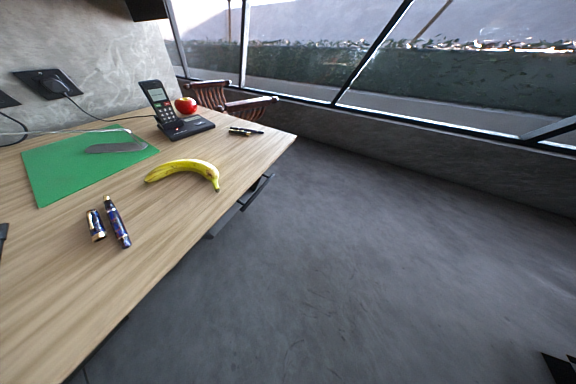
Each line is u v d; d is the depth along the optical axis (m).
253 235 0.765
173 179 0.275
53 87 0.348
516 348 0.485
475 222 0.825
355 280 0.622
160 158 0.325
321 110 1.246
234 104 0.670
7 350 0.123
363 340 0.497
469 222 0.825
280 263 0.669
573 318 0.539
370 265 0.664
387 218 0.841
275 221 0.825
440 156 0.997
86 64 0.387
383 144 1.152
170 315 0.541
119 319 0.143
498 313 0.548
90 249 0.183
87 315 0.139
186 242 0.189
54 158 0.318
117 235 0.186
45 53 0.330
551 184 0.801
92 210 0.213
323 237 0.758
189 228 0.204
